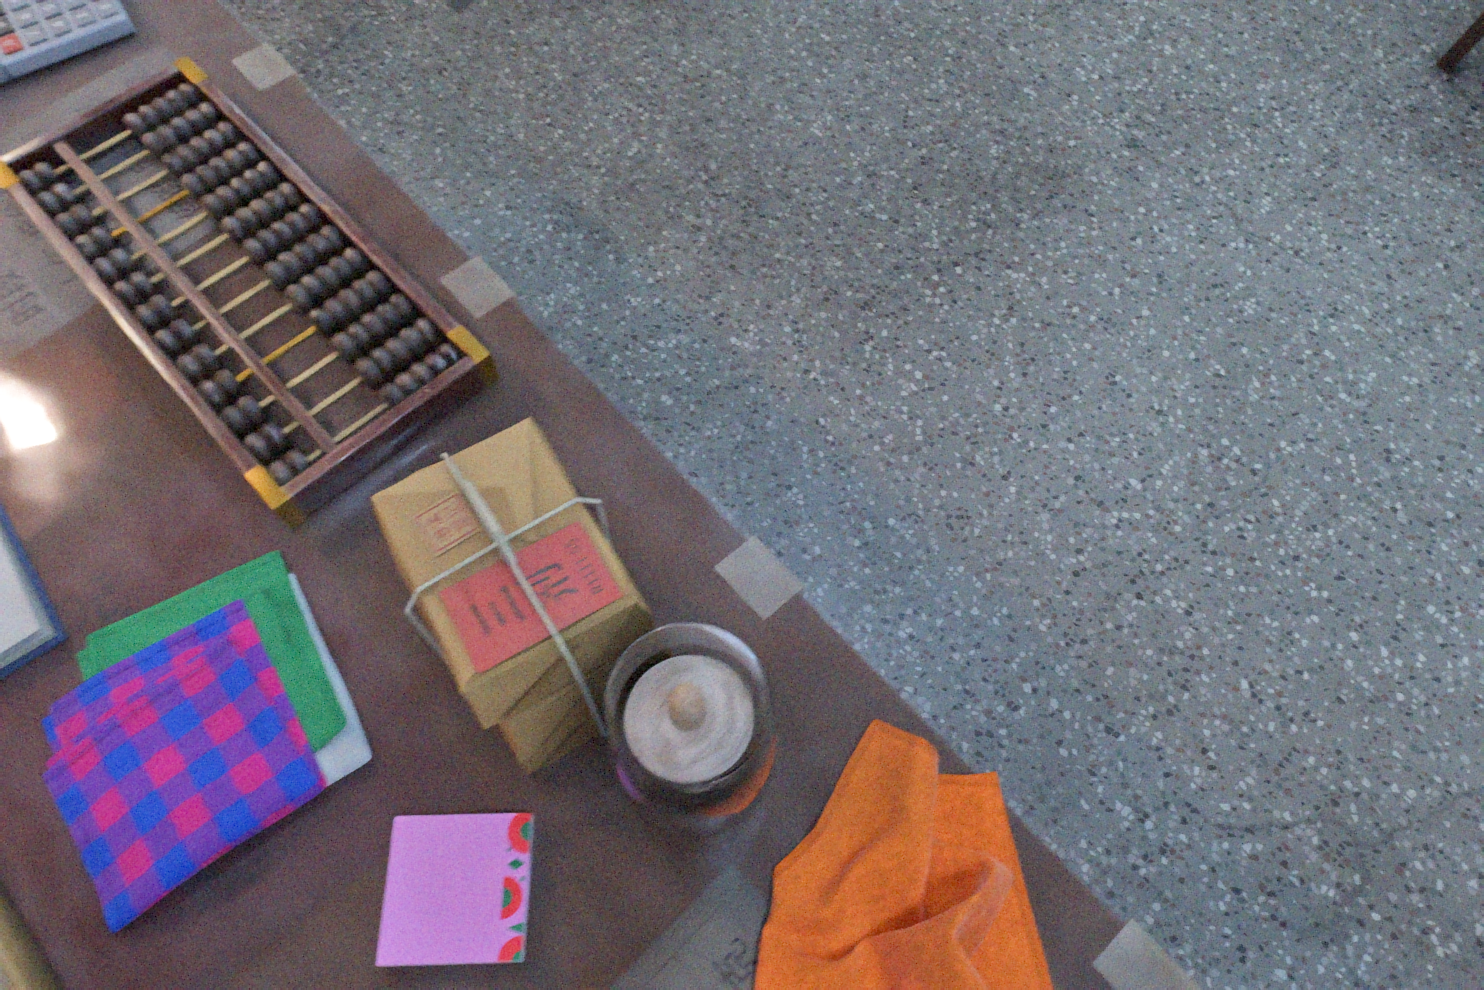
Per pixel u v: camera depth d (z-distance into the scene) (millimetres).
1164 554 1724
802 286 1977
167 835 571
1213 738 1584
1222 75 2239
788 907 556
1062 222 2050
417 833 577
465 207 2066
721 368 1892
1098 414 1848
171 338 712
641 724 484
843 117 2181
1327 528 1746
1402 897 1480
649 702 488
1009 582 1700
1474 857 1505
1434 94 2213
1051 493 1775
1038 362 1898
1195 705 1607
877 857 564
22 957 537
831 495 1773
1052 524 1749
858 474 1792
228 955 558
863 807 590
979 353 1907
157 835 572
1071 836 1518
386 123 2171
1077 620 1670
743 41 2286
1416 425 1838
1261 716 1599
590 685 534
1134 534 1740
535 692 500
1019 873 576
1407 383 1878
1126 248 2021
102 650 632
